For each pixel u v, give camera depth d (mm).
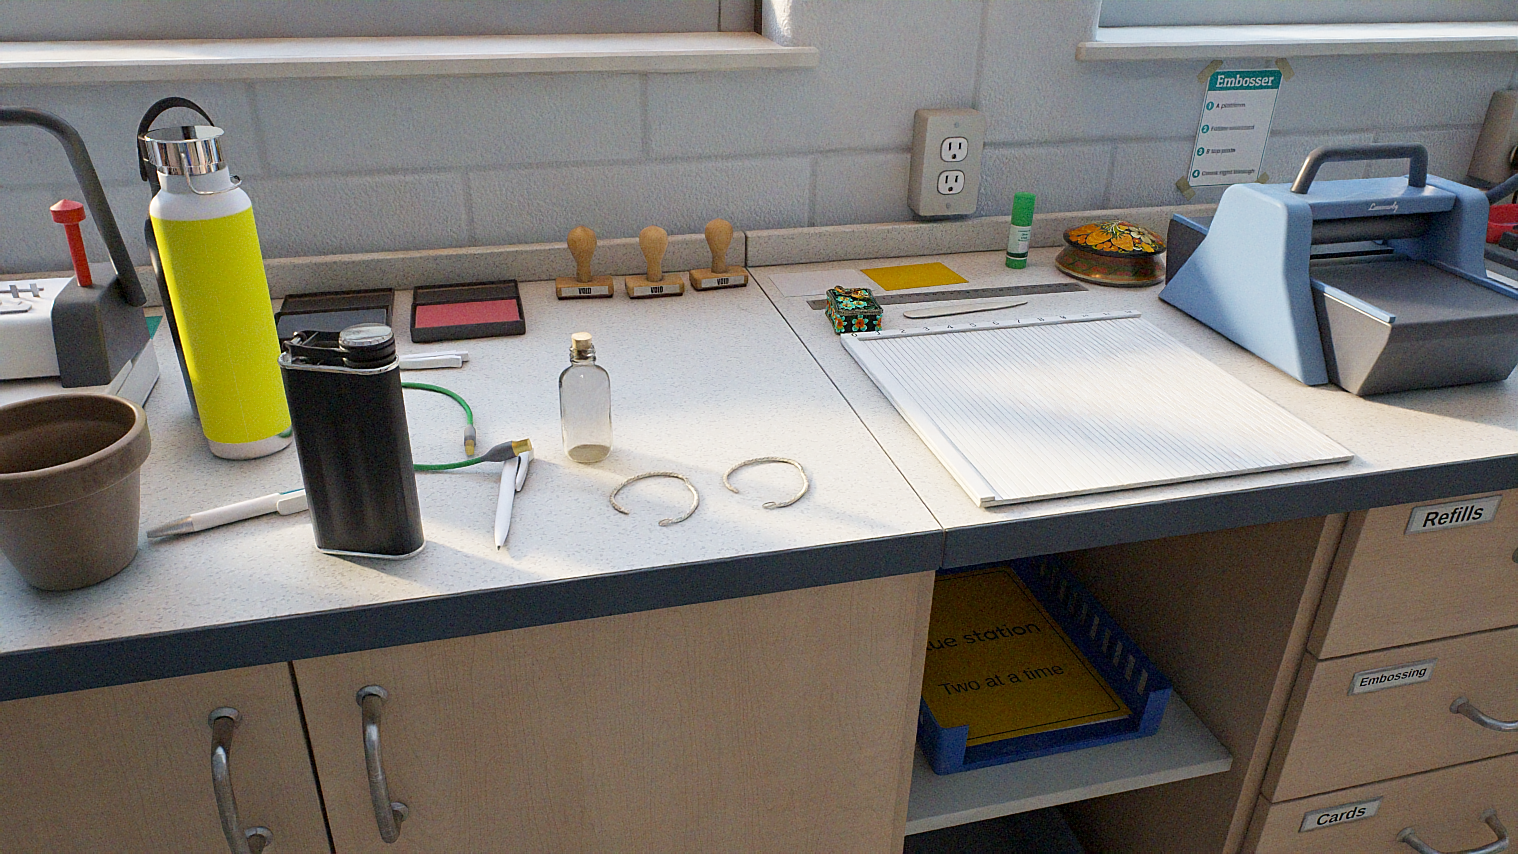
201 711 706
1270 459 855
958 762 1042
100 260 1117
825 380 988
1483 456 881
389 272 1161
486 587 694
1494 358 986
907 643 840
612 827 848
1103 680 1172
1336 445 879
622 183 1220
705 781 852
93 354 829
